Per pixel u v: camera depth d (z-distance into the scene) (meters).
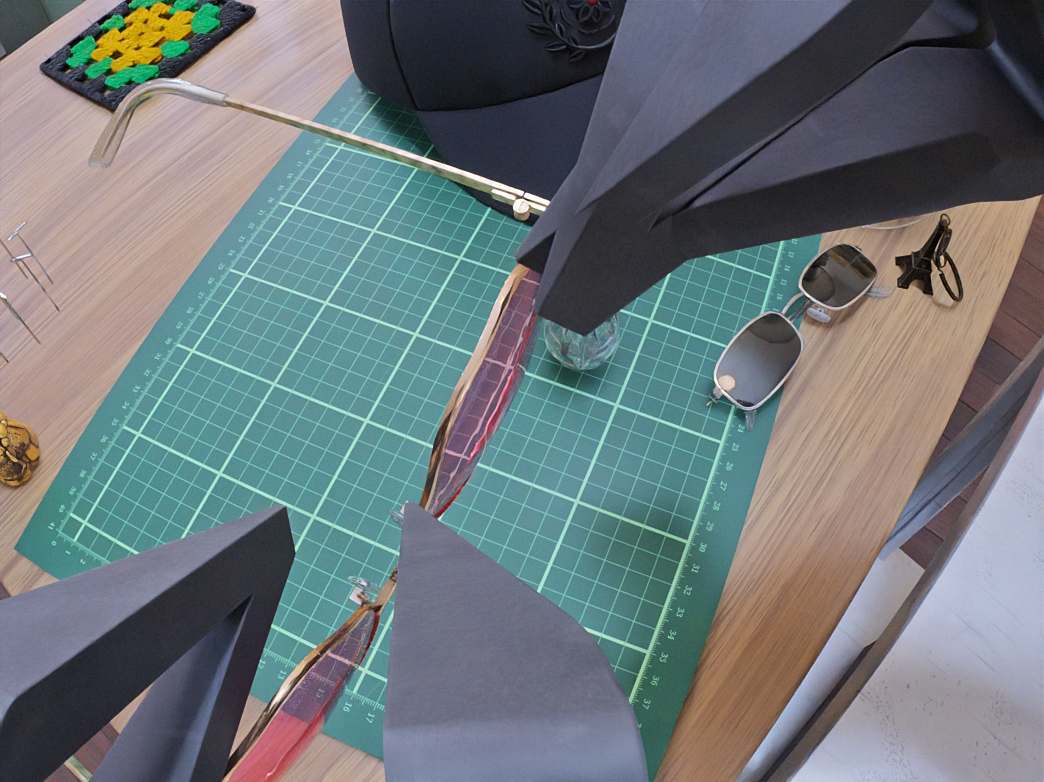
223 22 0.514
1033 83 0.083
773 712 0.297
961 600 0.380
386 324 0.387
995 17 0.082
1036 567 0.386
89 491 0.344
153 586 0.089
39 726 0.061
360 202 0.427
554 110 0.399
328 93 0.479
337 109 0.467
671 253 0.106
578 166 0.098
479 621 0.079
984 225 0.425
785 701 0.299
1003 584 0.383
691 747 0.291
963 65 0.087
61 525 0.335
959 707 0.351
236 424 0.361
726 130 0.079
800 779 0.340
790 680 0.303
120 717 0.295
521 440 0.356
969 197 0.087
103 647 0.073
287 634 0.313
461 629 0.077
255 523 0.118
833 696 0.834
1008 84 0.086
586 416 0.362
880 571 0.941
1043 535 0.396
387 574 0.326
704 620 0.315
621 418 0.361
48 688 0.063
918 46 0.090
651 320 0.387
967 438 0.703
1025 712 0.346
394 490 0.345
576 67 0.392
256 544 0.116
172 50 0.502
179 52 0.501
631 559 0.328
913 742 0.345
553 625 0.077
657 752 0.289
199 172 0.447
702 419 0.360
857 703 0.357
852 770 0.340
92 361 0.382
